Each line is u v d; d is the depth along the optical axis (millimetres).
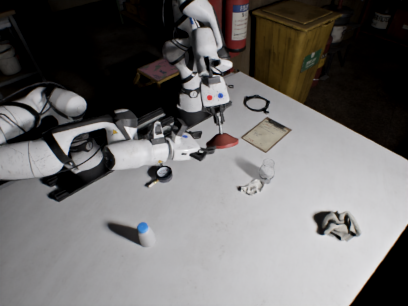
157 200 1131
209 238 1007
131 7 4121
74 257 966
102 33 4187
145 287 890
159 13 3609
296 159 1273
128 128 812
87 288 891
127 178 1218
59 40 4057
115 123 793
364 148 1313
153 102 2836
